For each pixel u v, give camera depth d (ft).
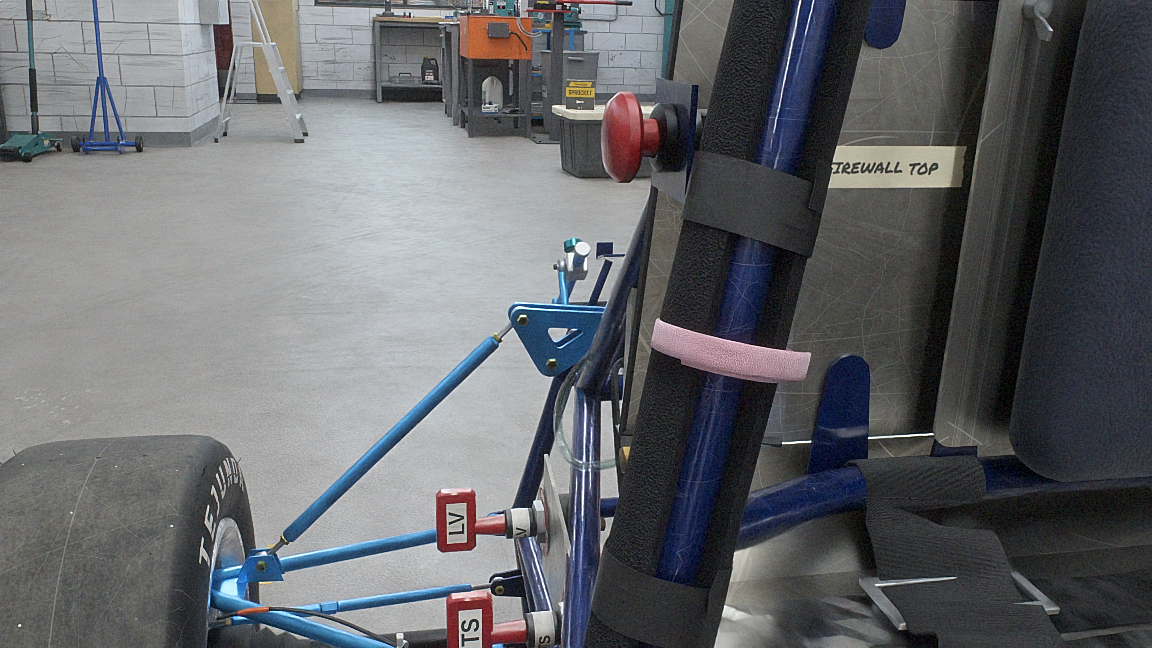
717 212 1.222
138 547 2.561
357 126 26.247
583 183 17.695
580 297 10.205
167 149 20.659
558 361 3.065
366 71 35.676
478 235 13.073
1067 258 1.554
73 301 9.558
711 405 1.262
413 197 15.788
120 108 20.651
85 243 11.988
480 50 23.790
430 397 3.030
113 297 9.731
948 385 1.732
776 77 1.216
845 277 1.705
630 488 1.298
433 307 9.697
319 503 3.053
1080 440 1.605
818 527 1.804
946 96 1.637
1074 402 1.590
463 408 7.166
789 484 1.606
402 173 18.272
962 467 1.773
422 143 22.927
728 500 1.297
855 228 1.680
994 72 1.563
